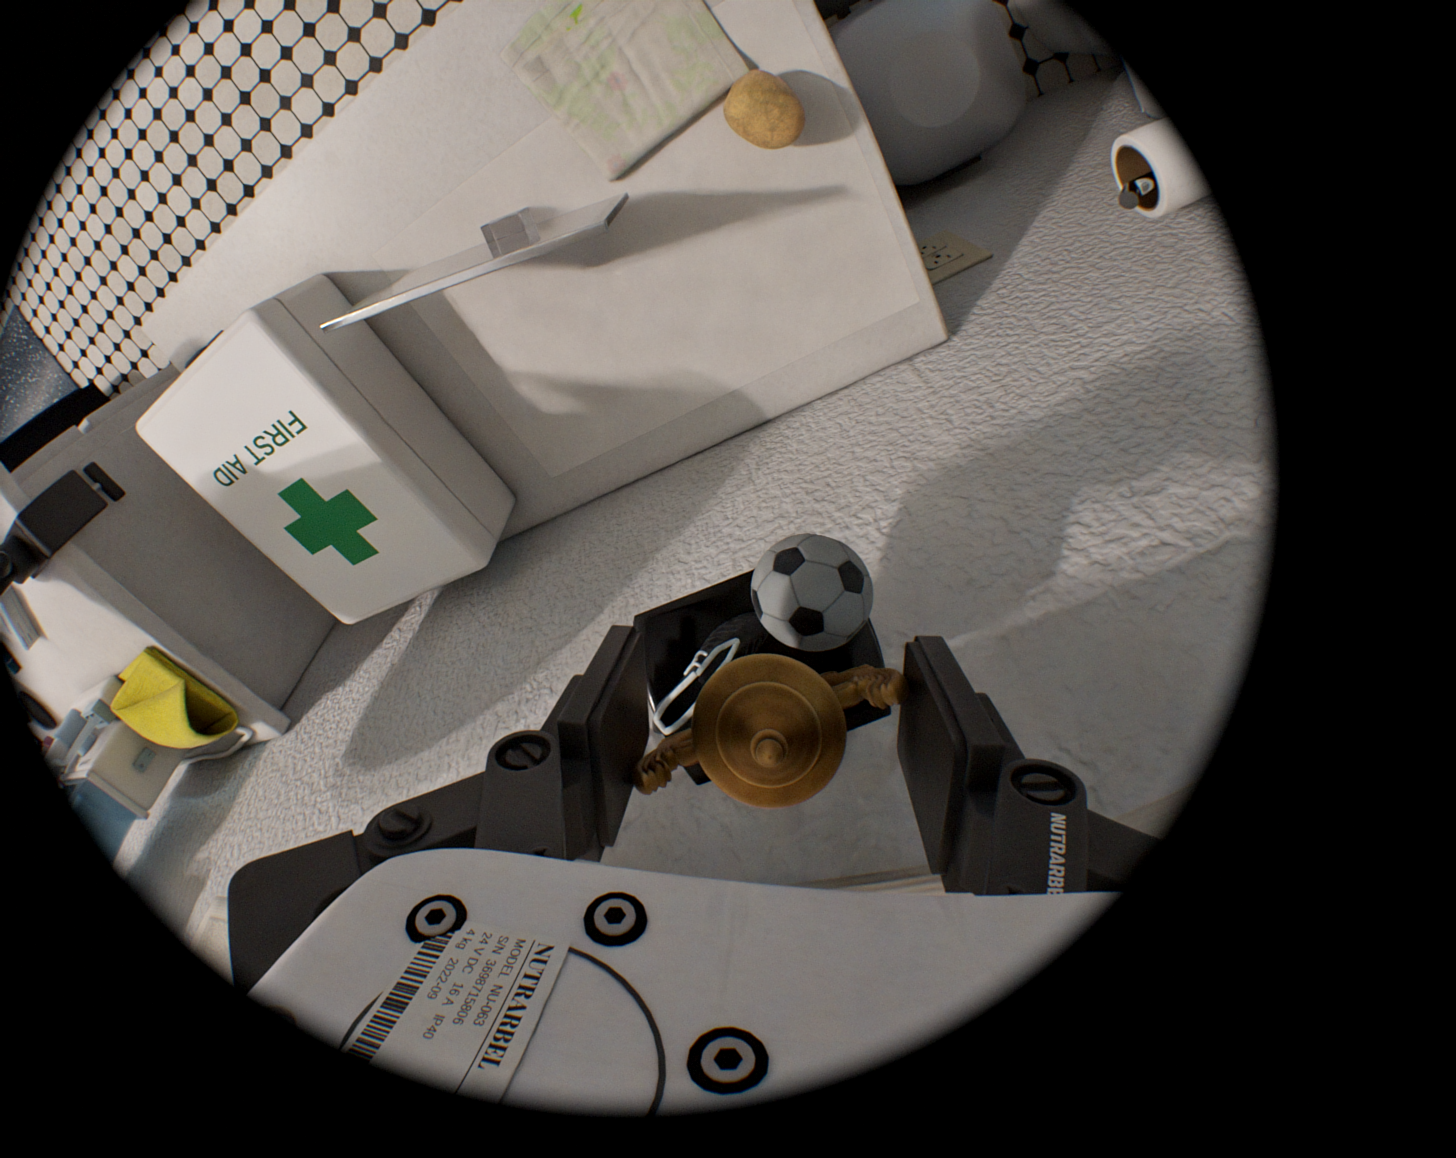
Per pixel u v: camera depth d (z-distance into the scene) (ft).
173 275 3.559
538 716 1.140
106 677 1.636
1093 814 0.231
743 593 0.647
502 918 0.173
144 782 1.519
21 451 3.106
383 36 2.686
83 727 1.618
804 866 0.658
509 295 1.395
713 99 1.088
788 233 1.248
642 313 1.388
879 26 1.791
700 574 1.207
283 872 0.244
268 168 3.119
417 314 1.447
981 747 0.261
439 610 1.759
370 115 1.179
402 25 2.652
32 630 1.542
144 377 4.069
